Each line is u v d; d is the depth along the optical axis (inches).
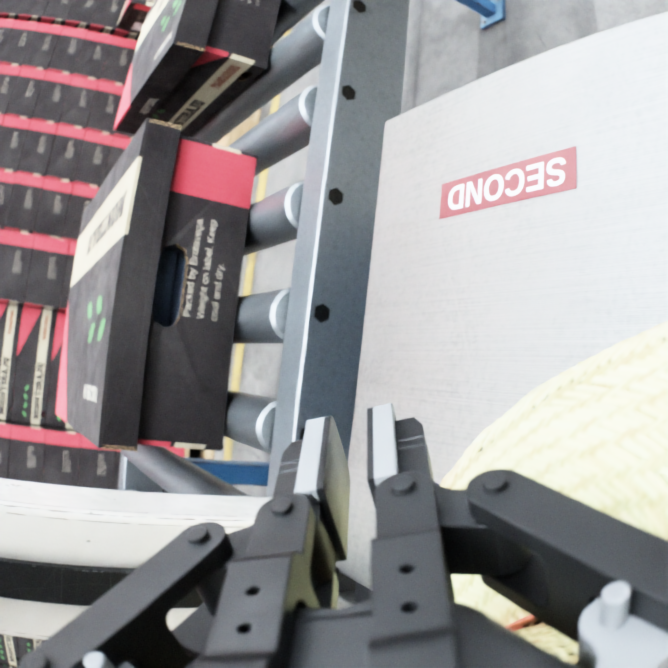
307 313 19.84
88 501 13.35
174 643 4.37
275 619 3.55
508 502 4.34
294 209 21.41
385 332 15.14
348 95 20.56
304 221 20.86
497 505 4.35
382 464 5.37
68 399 29.13
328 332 20.14
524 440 10.13
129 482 39.54
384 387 14.86
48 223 112.13
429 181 14.39
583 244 10.27
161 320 23.56
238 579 4.00
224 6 23.90
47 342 96.51
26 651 90.37
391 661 2.91
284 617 3.61
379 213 16.07
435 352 13.43
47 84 110.21
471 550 4.61
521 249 11.59
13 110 106.66
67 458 96.18
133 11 110.69
